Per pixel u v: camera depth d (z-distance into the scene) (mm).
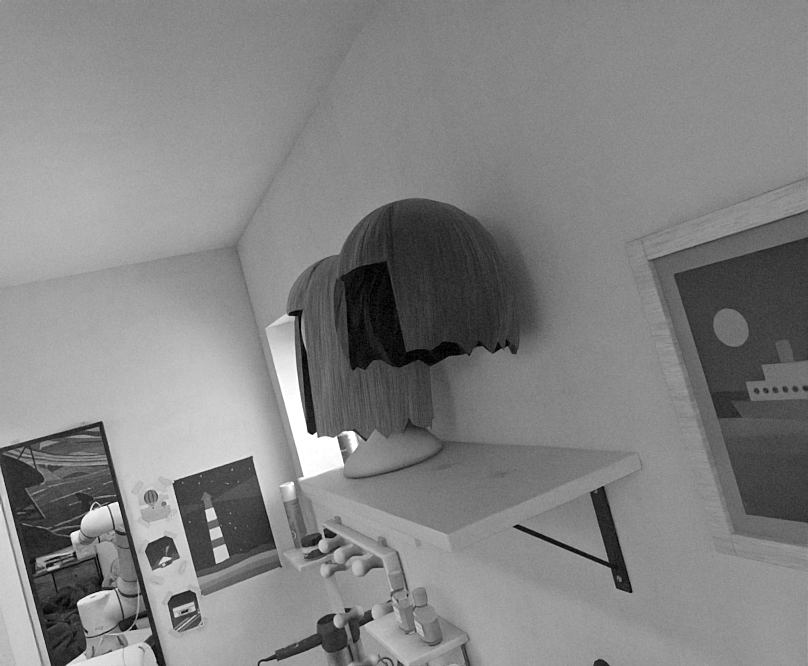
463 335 662
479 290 676
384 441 951
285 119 1292
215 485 2122
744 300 495
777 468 504
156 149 1261
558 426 781
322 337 906
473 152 814
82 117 1047
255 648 2092
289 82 1134
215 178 1526
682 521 628
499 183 779
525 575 936
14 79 882
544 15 643
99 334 2056
